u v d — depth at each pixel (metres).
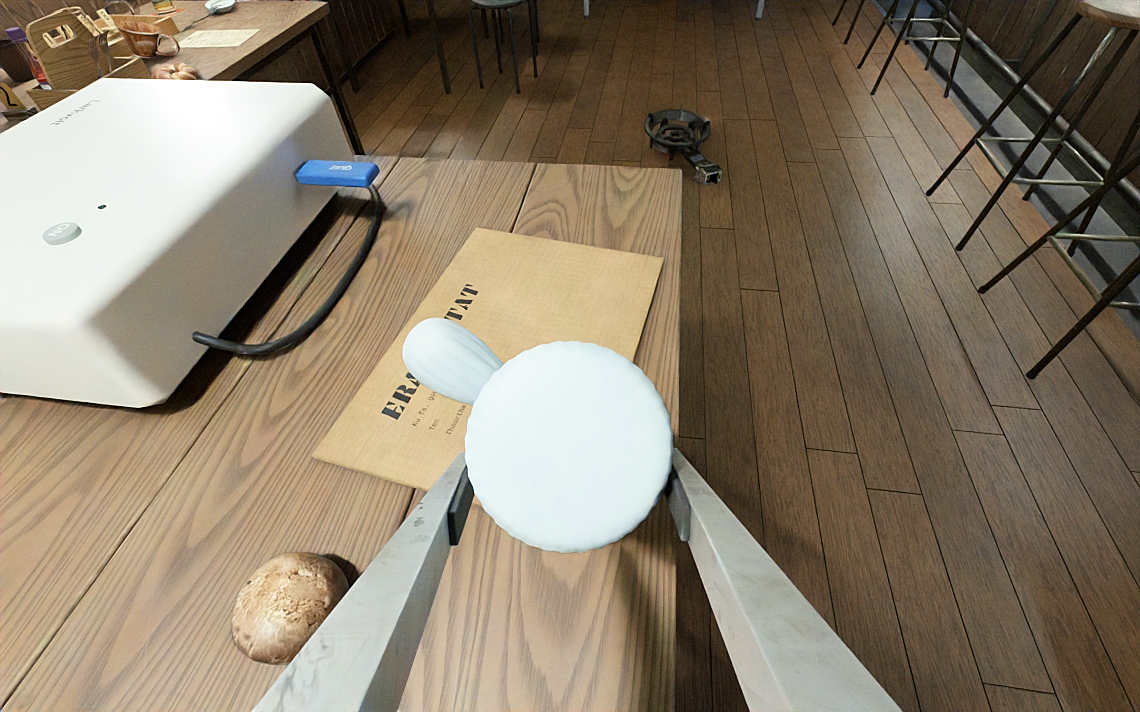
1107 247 1.942
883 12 3.774
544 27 3.819
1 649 0.246
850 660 0.076
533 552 0.268
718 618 0.100
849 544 1.246
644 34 3.646
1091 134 2.192
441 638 0.243
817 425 1.470
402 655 0.087
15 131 0.400
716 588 0.101
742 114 2.773
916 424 1.461
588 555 0.266
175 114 0.411
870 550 1.235
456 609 0.251
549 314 0.380
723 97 2.921
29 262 0.287
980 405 1.496
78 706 0.230
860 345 1.663
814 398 1.533
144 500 0.296
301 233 0.433
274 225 0.396
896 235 2.035
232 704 0.228
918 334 1.686
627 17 3.904
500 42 3.639
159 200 0.326
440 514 0.117
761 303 1.807
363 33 3.362
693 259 1.980
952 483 1.340
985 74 2.936
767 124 2.688
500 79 3.202
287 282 0.420
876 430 1.453
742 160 2.455
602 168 0.522
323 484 0.298
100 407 0.341
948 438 1.428
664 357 0.353
